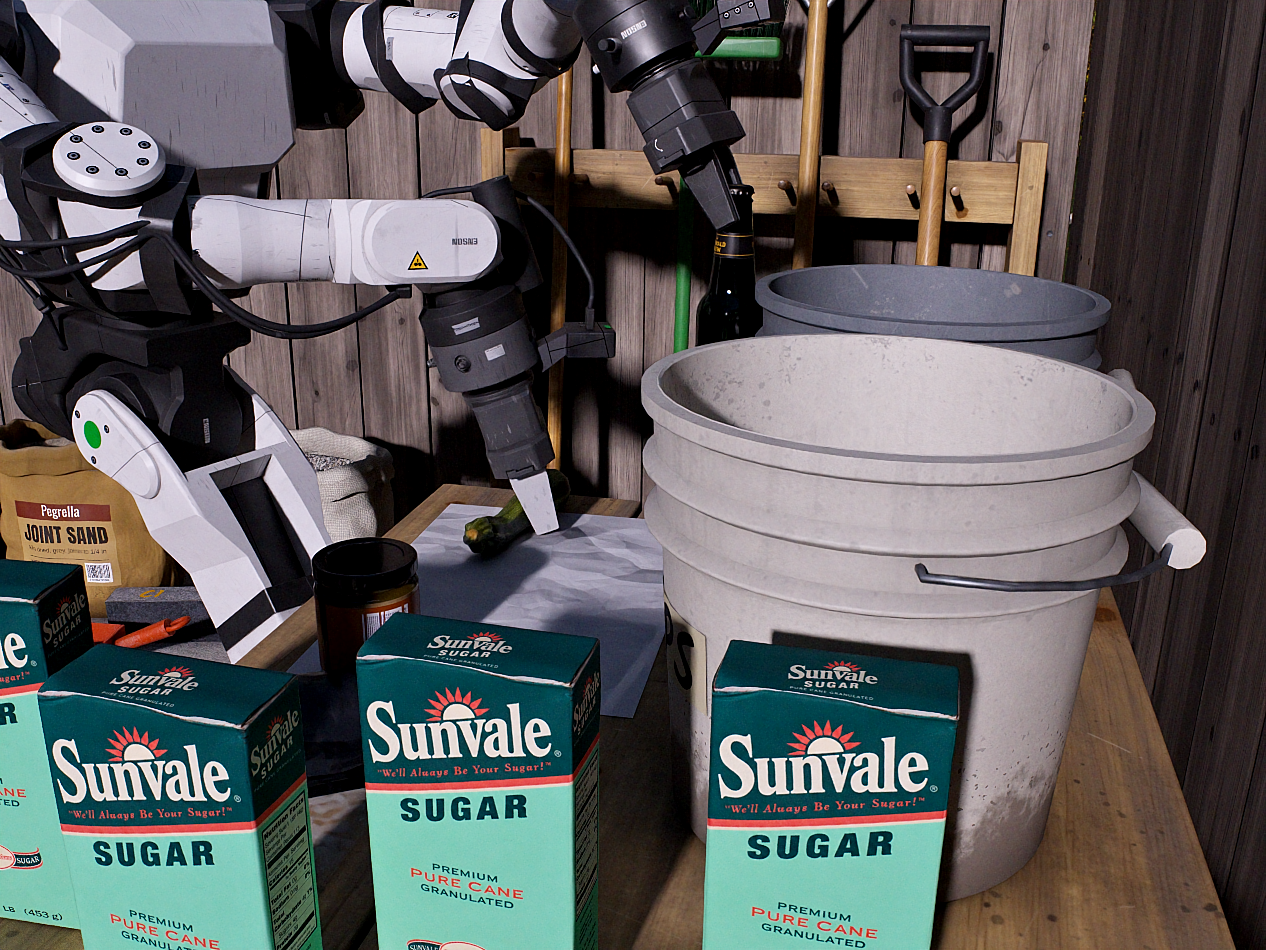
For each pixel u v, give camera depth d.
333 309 2.208
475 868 0.476
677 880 0.605
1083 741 0.734
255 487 1.276
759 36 1.758
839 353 0.713
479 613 0.898
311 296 2.210
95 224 0.857
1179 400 1.053
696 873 0.611
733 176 0.976
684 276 1.865
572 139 2.007
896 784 0.435
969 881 0.584
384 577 0.760
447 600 0.920
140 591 2.061
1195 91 1.079
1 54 0.969
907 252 1.940
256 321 0.889
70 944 0.552
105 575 2.089
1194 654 0.925
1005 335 0.749
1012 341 0.754
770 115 1.921
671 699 0.642
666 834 0.642
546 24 1.043
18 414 2.450
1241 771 0.778
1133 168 1.359
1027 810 0.589
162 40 1.053
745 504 0.529
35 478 2.041
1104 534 0.543
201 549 1.208
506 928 0.482
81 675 0.439
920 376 0.709
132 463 1.191
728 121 0.964
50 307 1.204
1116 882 0.604
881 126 1.888
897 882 0.446
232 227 0.890
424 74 1.211
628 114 1.972
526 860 0.470
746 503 0.528
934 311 0.978
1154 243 1.216
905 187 1.782
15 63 1.011
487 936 0.486
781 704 0.437
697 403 0.672
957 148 1.871
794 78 1.894
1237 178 0.915
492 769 0.461
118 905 0.452
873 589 0.514
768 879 0.460
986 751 0.552
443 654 0.459
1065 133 1.828
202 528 1.181
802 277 0.943
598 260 2.064
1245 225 0.878
